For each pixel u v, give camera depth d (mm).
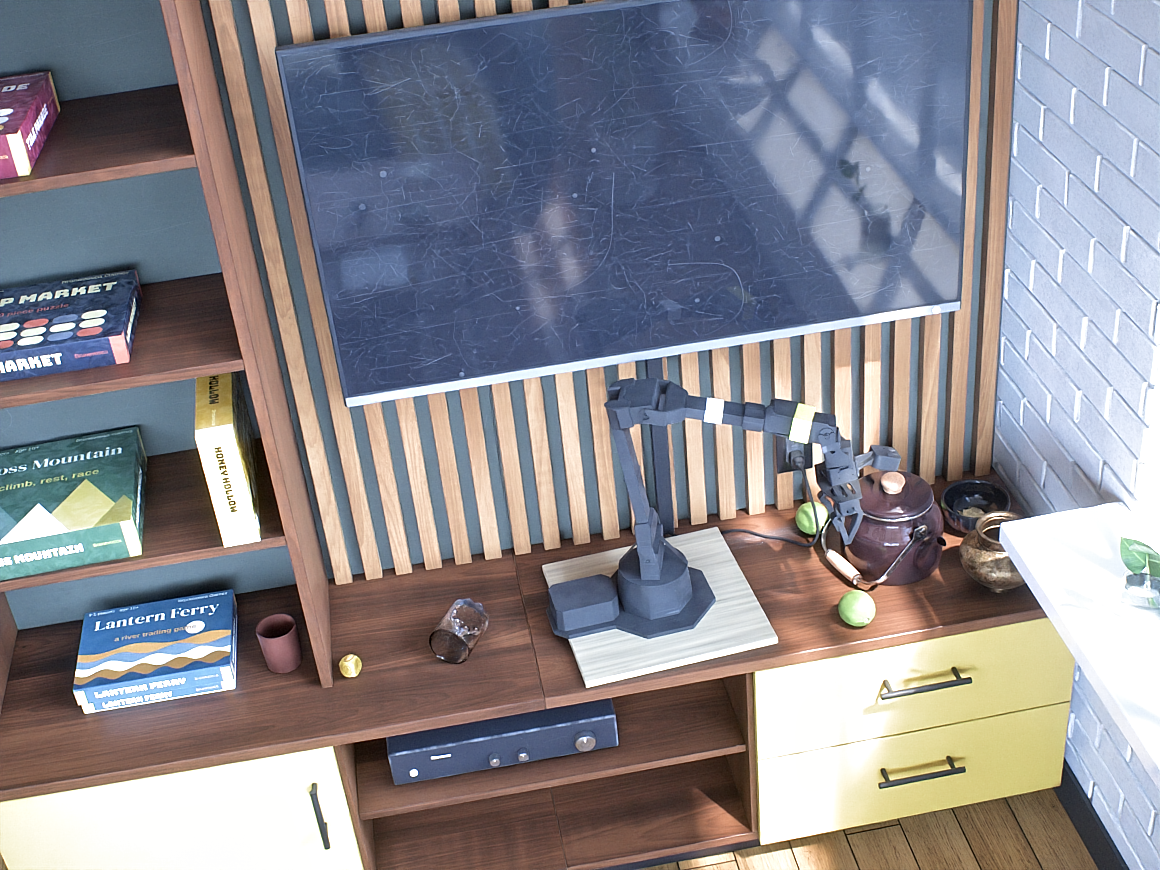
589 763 2912
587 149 2556
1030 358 2961
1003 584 2784
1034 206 2824
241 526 2573
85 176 2220
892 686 2843
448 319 2680
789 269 2735
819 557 2975
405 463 2944
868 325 2914
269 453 2512
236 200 2505
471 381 2751
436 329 2686
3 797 2642
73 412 2774
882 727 2895
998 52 2663
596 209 2615
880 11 2509
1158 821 2701
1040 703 2931
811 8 2488
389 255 2599
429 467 2957
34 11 2395
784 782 2930
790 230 2695
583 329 2733
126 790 2682
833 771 2936
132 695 2772
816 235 2708
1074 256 2685
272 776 2717
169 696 2792
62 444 2767
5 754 2709
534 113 2508
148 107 2411
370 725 2697
